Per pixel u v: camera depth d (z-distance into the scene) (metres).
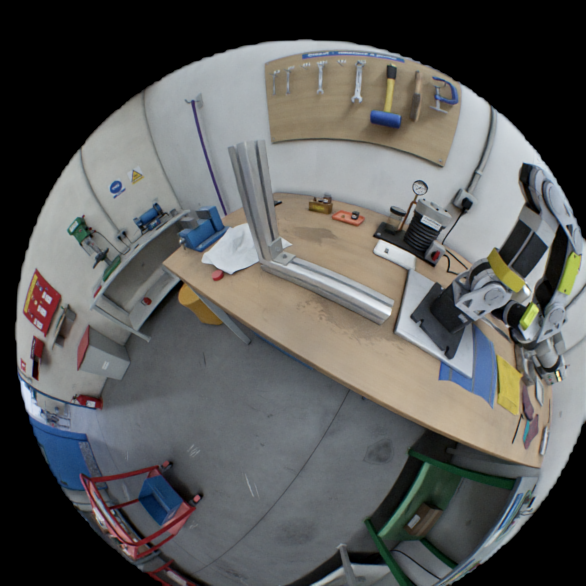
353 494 0.677
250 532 0.486
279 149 0.421
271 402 1.003
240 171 0.132
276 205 0.536
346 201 0.557
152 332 1.264
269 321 0.270
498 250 0.104
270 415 0.961
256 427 0.919
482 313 0.157
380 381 0.219
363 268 0.333
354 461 0.801
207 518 0.496
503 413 0.151
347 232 0.412
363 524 0.527
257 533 0.488
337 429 0.914
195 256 0.384
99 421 0.646
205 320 1.204
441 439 0.788
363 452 0.827
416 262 0.357
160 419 0.868
